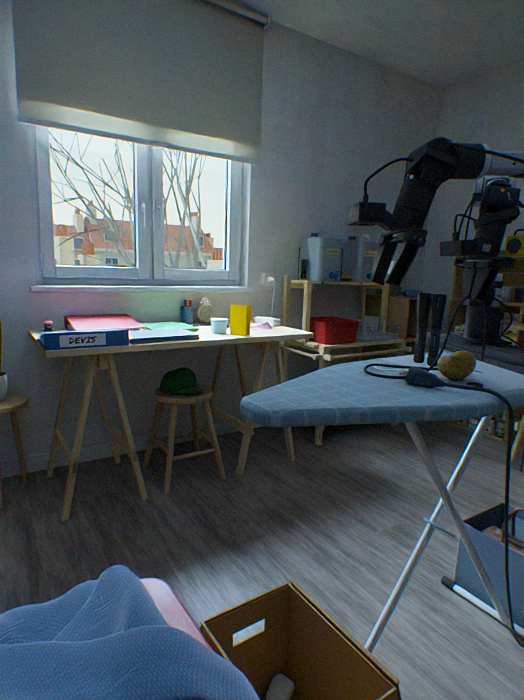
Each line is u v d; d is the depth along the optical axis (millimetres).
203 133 2423
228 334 2205
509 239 2944
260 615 1057
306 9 2458
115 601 759
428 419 761
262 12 2502
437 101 3459
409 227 721
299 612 1070
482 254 963
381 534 1835
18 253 2081
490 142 3167
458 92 3341
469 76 3221
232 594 1470
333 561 1655
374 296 3278
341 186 3076
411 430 935
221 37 2394
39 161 2118
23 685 619
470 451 1192
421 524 1917
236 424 2408
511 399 838
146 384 2538
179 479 2248
